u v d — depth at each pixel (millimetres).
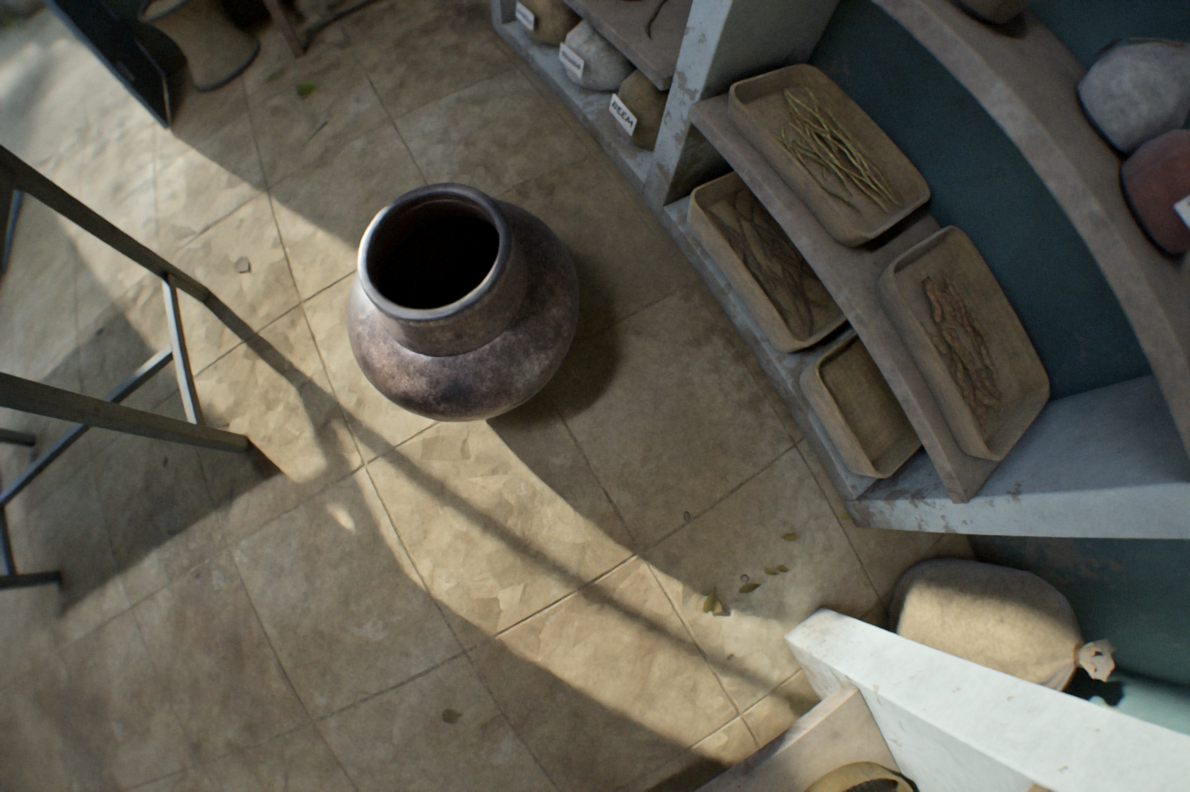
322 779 733
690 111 708
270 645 809
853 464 850
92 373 943
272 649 807
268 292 1015
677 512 918
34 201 1113
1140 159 208
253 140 1147
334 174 1108
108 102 1245
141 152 1153
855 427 902
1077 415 469
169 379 950
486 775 762
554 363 740
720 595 876
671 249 1068
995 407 549
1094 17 257
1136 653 458
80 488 859
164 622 796
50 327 975
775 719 804
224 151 1139
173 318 814
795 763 545
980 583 639
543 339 710
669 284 1044
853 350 947
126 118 1208
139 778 668
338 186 1097
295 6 1350
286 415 941
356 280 728
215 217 1073
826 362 937
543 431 952
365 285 582
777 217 671
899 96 593
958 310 600
